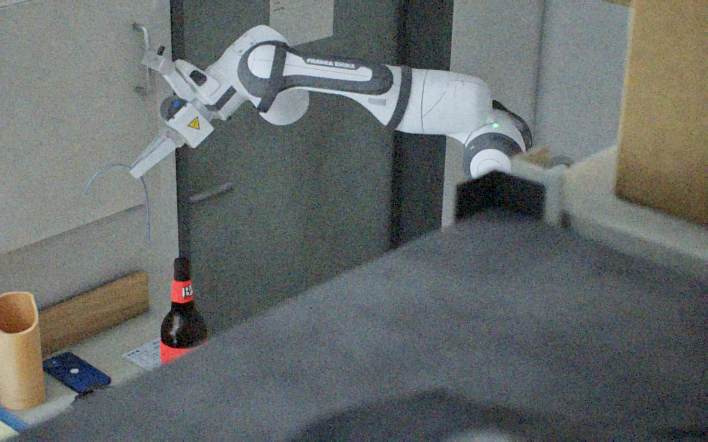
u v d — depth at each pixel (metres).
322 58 2.322
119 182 2.556
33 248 2.637
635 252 0.755
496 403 0.468
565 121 3.767
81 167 2.476
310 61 2.320
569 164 3.682
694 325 0.657
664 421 0.581
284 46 2.329
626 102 0.766
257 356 0.623
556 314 0.664
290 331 0.644
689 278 0.702
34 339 2.487
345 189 3.515
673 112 0.749
